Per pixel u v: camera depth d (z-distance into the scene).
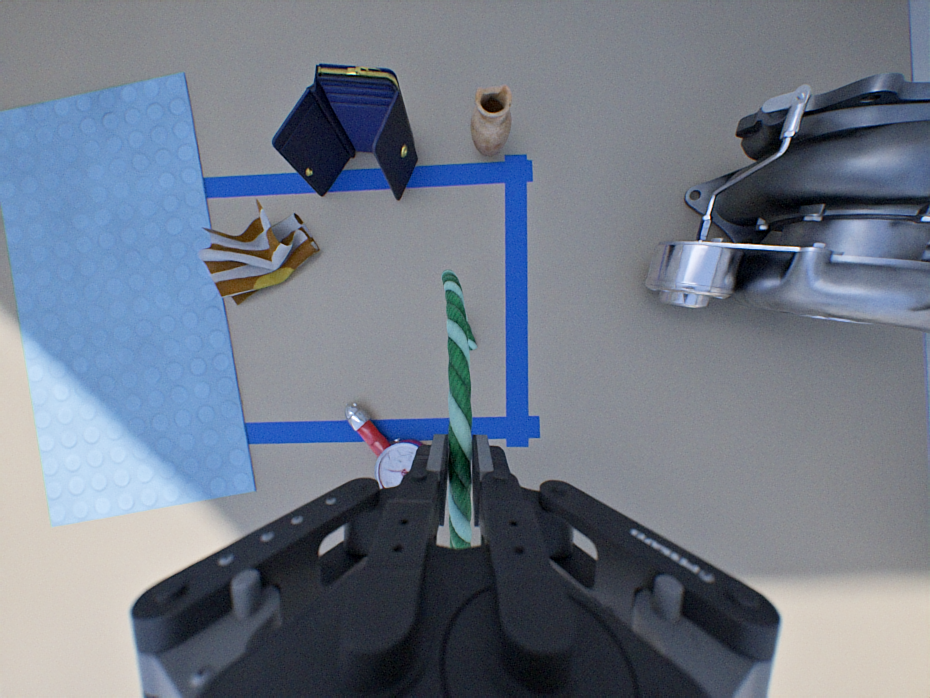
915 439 0.367
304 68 0.396
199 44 0.400
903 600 0.365
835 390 0.371
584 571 0.099
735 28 0.380
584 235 0.382
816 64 0.377
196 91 0.399
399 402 0.386
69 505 0.393
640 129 0.382
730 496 0.372
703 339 0.376
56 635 0.394
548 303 0.382
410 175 0.387
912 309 0.229
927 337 0.366
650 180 0.381
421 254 0.388
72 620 0.394
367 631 0.052
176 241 0.394
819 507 0.369
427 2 0.392
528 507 0.089
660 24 0.383
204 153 0.398
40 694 0.394
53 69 0.405
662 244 0.315
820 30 0.377
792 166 0.258
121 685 0.391
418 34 0.392
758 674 0.064
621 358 0.379
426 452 0.144
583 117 0.384
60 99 0.401
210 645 0.065
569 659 0.052
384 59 0.393
